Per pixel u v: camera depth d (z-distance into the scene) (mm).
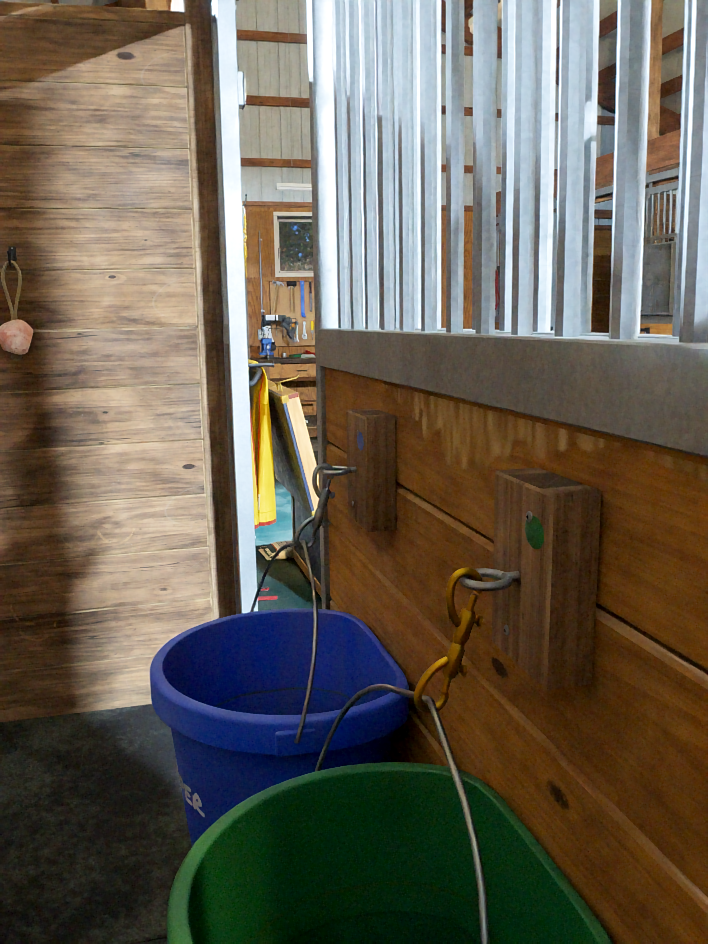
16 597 2649
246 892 708
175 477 2715
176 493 2726
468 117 9178
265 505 3672
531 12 630
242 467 2585
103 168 2484
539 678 571
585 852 601
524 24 632
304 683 1211
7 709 2709
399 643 1025
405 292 956
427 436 873
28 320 2507
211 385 2690
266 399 3554
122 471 2666
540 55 744
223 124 2382
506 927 693
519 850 674
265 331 8709
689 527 463
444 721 883
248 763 905
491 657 746
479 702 783
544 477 594
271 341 8287
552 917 619
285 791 742
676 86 7991
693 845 473
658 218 6099
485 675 762
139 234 2546
